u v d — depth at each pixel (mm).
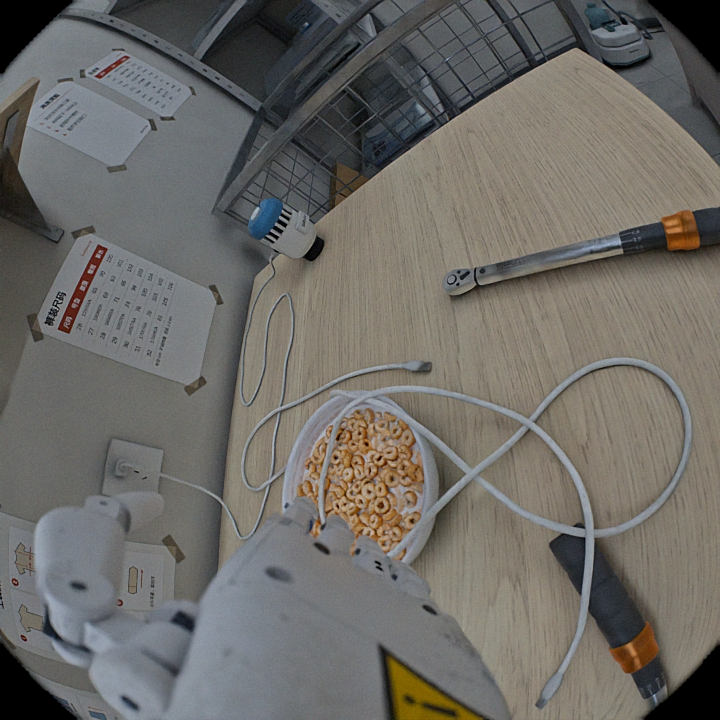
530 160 312
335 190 999
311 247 539
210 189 744
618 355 206
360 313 427
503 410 242
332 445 296
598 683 128
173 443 512
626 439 186
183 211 667
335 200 970
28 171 406
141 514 102
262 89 1070
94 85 539
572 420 217
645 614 133
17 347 362
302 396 455
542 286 266
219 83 857
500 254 307
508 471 238
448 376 306
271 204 480
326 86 446
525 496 222
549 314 255
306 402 444
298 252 531
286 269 632
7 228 370
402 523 235
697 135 796
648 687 88
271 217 479
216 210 653
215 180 764
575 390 222
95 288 483
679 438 160
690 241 166
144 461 459
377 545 161
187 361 579
